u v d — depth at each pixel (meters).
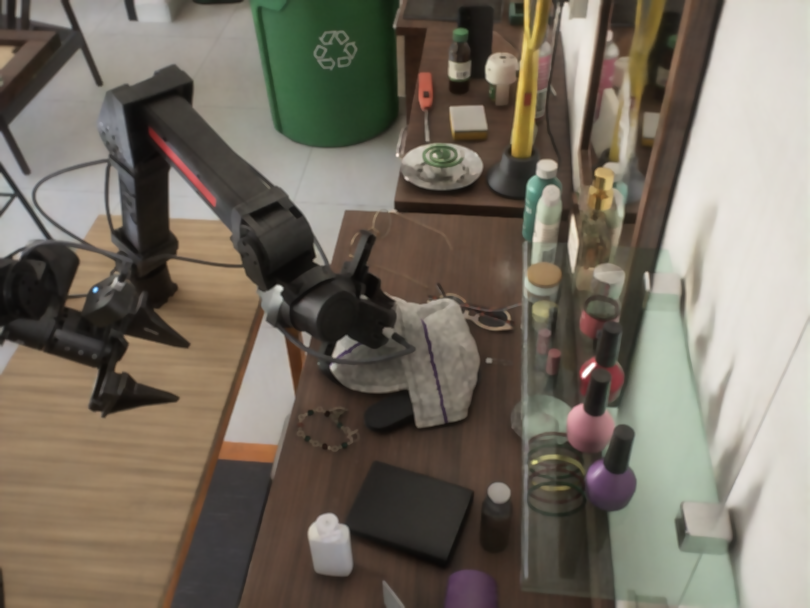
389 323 0.912
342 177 2.871
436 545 0.915
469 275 1.281
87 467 1.048
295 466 1.023
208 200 0.897
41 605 0.913
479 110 1.599
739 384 0.486
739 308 0.494
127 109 0.911
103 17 3.864
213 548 1.549
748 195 0.490
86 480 1.033
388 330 0.910
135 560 0.951
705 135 0.596
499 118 1.622
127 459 1.056
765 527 0.430
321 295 0.857
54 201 2.794
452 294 1.239
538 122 1.609
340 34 2.691
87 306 0.875
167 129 0.890
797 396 0.398
